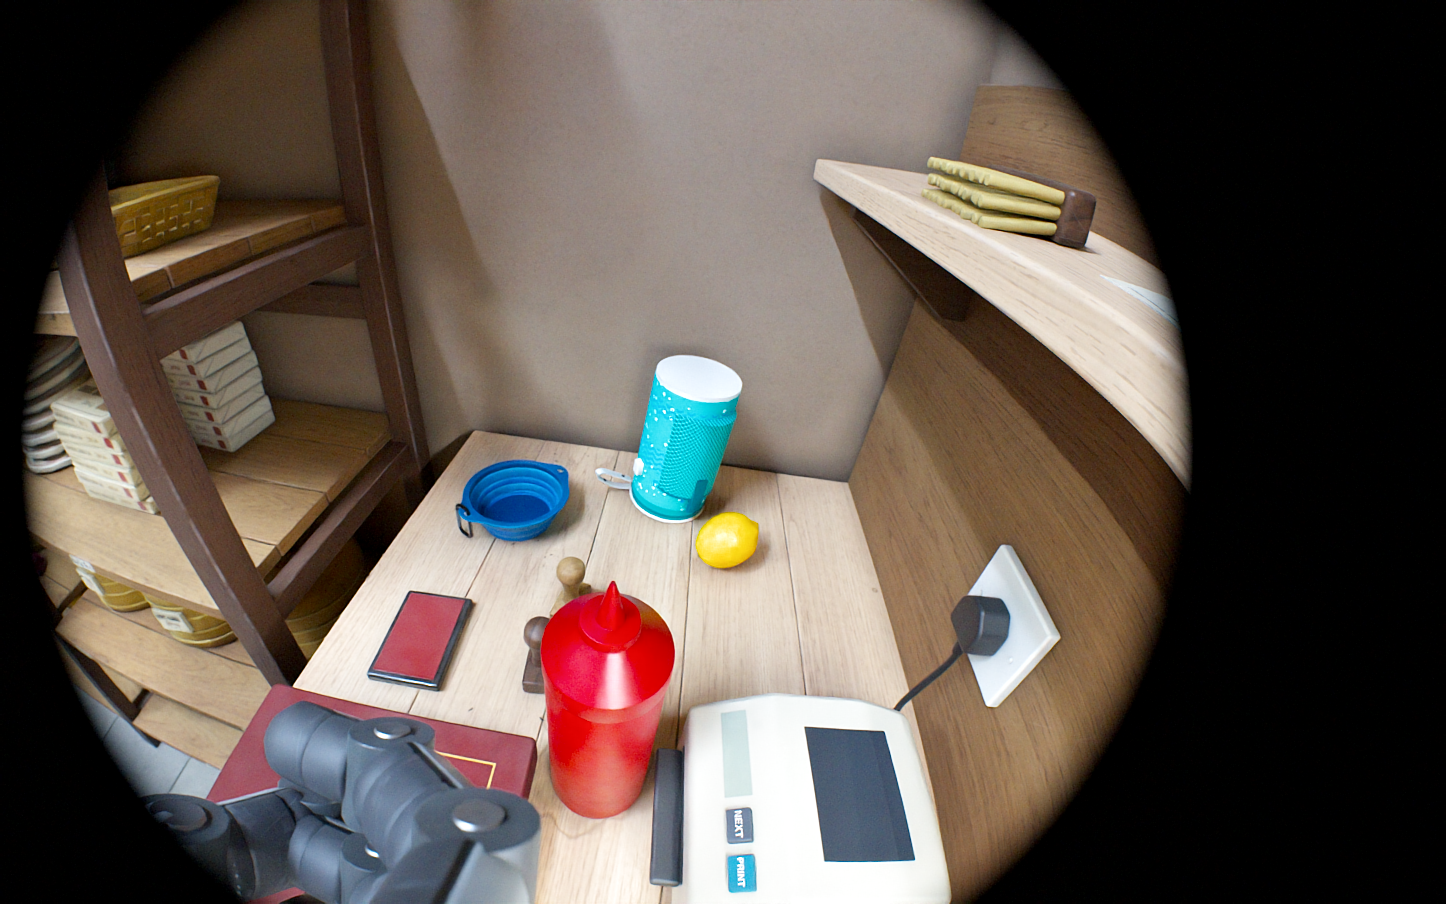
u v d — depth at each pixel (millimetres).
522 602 540
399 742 85
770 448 755
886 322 621
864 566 603
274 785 323
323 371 827
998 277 176
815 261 598
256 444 752
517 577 568
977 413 424
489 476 658
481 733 372
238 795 313
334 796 83
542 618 442
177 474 398
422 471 857
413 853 55
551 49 520
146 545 566
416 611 508
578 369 739
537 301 692
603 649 271
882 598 562
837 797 284
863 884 243
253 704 761
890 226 293
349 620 508
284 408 842
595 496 689
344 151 574
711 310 655
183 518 416
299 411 836
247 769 329
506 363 755
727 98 519
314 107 591
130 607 862
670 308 664
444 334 747
